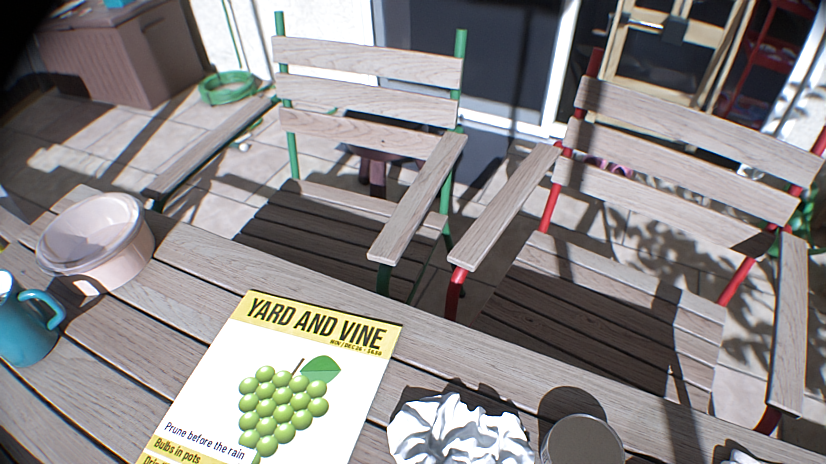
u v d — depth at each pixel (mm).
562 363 466
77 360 458
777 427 1155
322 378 447
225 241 578
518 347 478
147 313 510
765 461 395
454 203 1748
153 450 394
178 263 553
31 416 411
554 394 443
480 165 1904
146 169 1906
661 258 1568
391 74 869
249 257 560
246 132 2048
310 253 977
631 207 861
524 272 933
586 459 371
